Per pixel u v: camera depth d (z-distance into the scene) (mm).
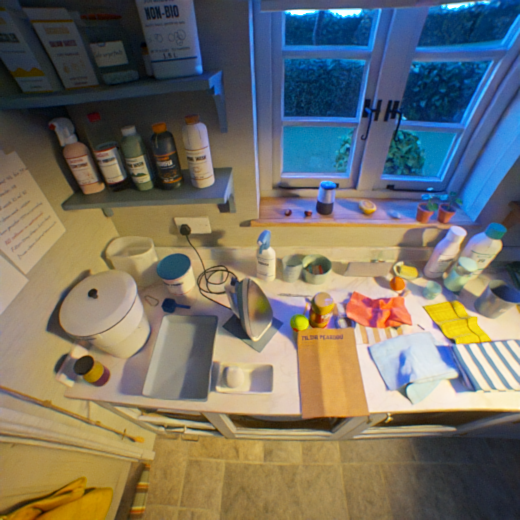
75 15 528
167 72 552
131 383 791
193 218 1047
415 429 1112
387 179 1102
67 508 776
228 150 848
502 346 782
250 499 1185
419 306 970
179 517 1141
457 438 1330
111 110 747
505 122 838
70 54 549
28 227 653
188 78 548
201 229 1088
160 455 1332
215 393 770
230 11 572
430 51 755
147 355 865
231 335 920
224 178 828
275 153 1046
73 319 692
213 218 1056
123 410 989
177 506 1170
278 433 1147
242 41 618
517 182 865
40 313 693
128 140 683
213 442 1384
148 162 756
